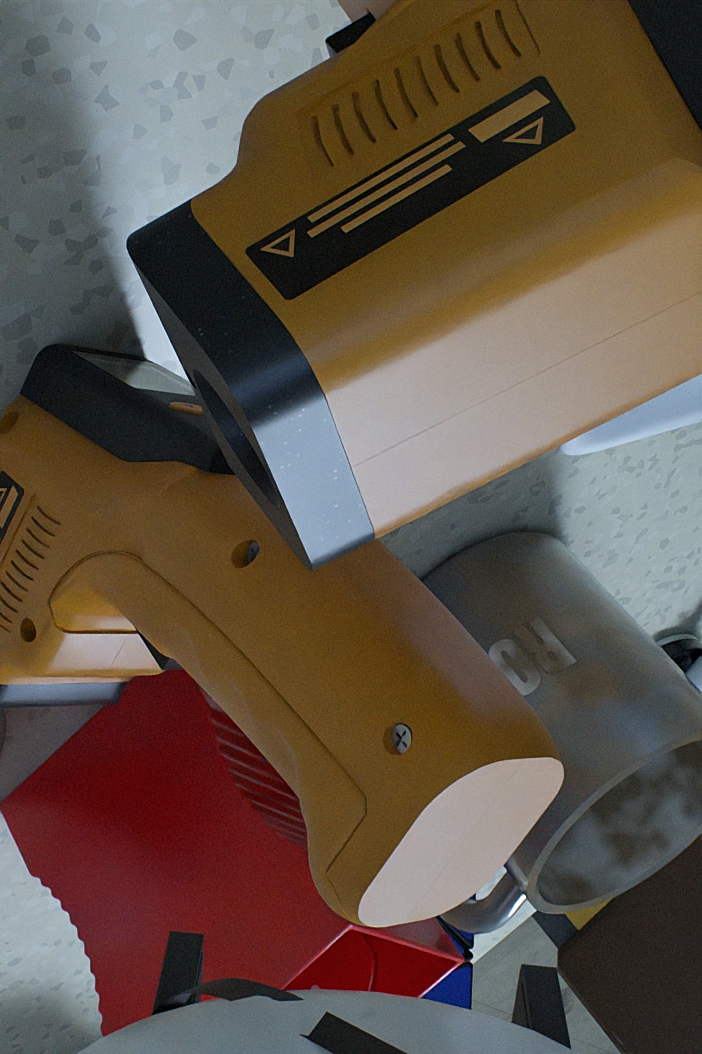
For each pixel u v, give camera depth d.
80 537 0.314
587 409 0.198
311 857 0.263
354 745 0.255
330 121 0.192
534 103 0.184
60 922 0.509
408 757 0.247
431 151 0.184
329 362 0.173
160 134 0.320
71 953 0.526
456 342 0.178
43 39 0.292
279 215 0.183
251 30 0.314
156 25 0.302
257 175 0.188
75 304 0.338
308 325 0.173
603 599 0.473
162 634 0.296
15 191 0.311
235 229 0.184
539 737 0.256
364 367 0.175
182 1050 0.141
